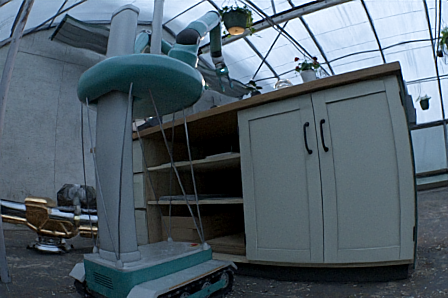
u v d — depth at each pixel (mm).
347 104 1063
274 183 1248
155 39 1248
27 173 2854
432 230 1514
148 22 4791
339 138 1077
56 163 3227
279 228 1208
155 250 1098
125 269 790
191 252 1075
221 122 1627
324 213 1078
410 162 870
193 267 1041
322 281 1102
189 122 1581
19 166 2771
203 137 2027
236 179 2157
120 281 785
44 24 3092
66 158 3362
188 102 1159
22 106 2876
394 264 869
